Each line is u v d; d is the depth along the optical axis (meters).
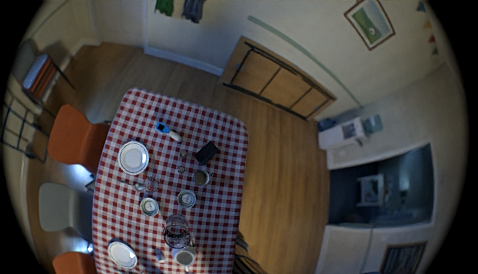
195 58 1.619
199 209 0.654
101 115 1.077
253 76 1.691
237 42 1.351
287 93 1.889
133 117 0.635
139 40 1.347
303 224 1.749
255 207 1.533
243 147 0.856
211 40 1.349
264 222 1.517
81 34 0.843
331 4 0.689
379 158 1.423
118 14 0.883
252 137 1.802
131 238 0.451
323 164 2.322
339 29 0.894
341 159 2.130
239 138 0.870
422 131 0.727
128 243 0.432
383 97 1.458
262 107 2.034
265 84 1.787
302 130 2.295
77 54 0.958
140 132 0.638
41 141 0.531
